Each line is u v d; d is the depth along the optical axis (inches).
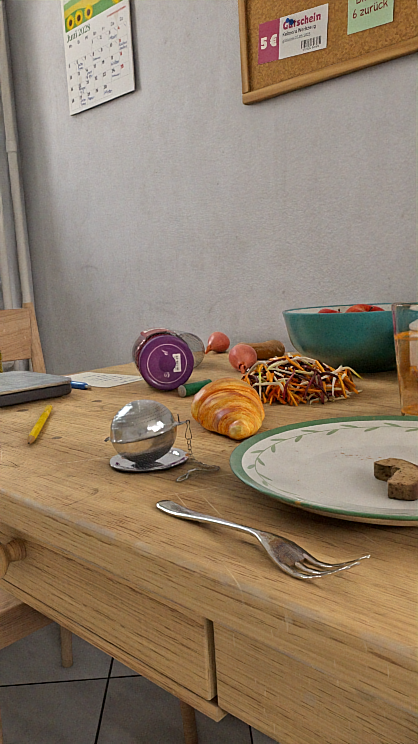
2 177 62.83
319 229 40.52
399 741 10.16
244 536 12.28
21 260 62.74
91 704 50.46
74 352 62.46
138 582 12.30
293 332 32.07
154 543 12.18
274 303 43.97
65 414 25.39
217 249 46.99
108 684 52.94
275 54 40.40
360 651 8.77
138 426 16.60
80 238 58.94
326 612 9.34
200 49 45.30
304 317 30.65
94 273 58.21
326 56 37.92
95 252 57.63
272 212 42.94
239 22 41.81
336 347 30.06
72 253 60.21
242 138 43.82
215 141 45.58
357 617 9.15
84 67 54.28
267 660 12.02
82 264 59.33
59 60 57.19
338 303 40.33
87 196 57.24
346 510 11.24
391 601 9.54
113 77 51.80
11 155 61.22
